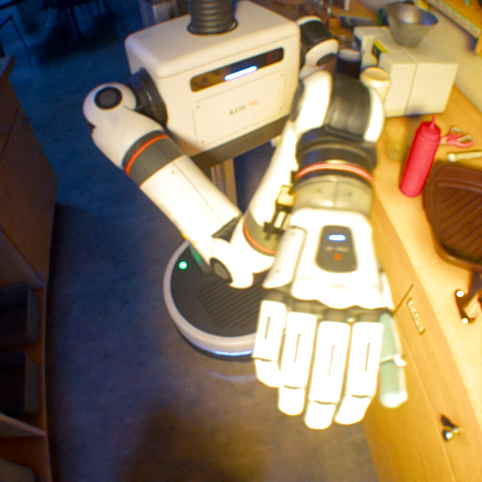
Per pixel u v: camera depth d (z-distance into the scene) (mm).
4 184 1350
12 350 1447
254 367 1508
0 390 1337
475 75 963
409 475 852
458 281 677
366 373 220
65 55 3226
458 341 608
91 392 1463
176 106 629
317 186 277
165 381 1488
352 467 1246
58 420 1389
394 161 867
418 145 692
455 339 611
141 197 2060
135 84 616
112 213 2008
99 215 2006
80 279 1782
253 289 1418
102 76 2876
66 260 1850
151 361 1539
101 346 1583
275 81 703
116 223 1967
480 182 797
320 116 290
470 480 563
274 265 258
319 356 225
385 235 847
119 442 1342
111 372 1514
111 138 589
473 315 618
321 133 280
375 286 236
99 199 2073
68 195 2110
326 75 292
